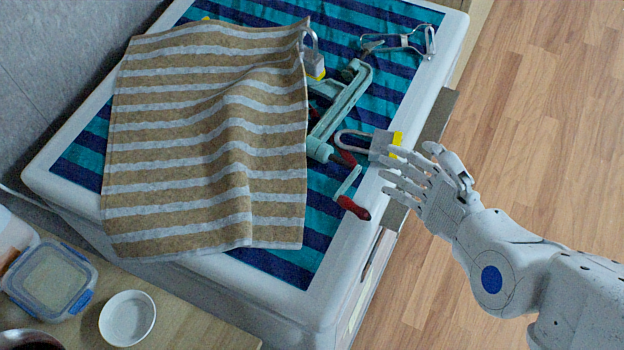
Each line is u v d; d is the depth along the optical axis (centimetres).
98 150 80.4
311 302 67.3
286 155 76.8
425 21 93.4
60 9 82.0
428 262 160.6
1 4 72.2
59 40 84.2
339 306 68.4
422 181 67.1
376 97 84.6
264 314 77.2
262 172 77.1
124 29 97.6
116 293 75.8
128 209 74.4
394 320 151.6
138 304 74.3
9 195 86.8
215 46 88.5
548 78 197.8
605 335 40.1
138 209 74.4
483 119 188.5
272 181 76.3
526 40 208.4
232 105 78.1
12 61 77.4
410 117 82.5
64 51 86.0
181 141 80.4
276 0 97.2
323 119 79.4
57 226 101.2
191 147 79.8
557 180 174.6
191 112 82.4
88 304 75.0
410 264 160.4
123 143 80.5
